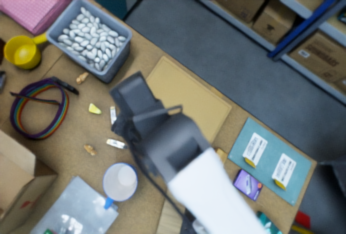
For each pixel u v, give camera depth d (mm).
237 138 660
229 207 197
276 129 1613
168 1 1742
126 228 577
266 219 598
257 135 668
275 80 1699
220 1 1623
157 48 698
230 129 668
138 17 1681
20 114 605
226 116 665
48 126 574
